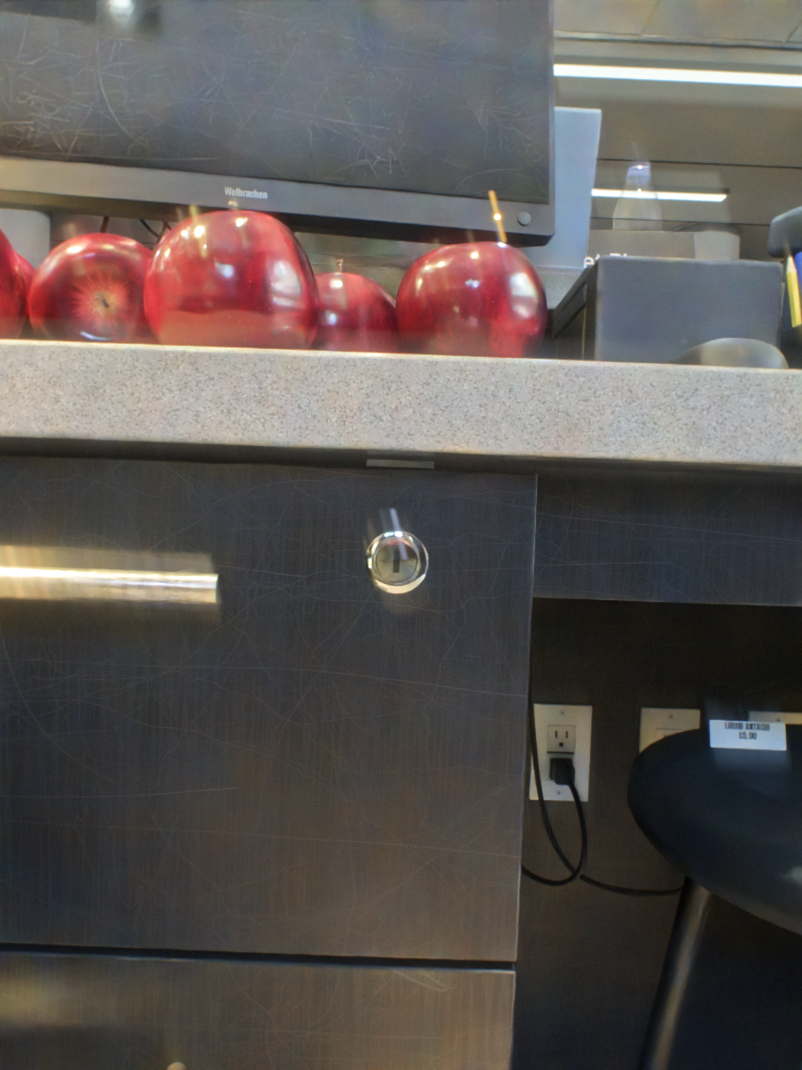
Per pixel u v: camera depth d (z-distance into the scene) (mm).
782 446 320
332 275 430
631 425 319
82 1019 349
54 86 677
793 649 985
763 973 994
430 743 347
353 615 346
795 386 319
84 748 347
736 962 993
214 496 345
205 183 688
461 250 402
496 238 734
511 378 319
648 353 630
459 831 348
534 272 412
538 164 733
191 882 348
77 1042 350
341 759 347
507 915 349
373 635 346
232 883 348
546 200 730
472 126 728
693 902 625
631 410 319
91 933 349
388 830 348
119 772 347
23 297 385
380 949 349
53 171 670
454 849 348
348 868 348
